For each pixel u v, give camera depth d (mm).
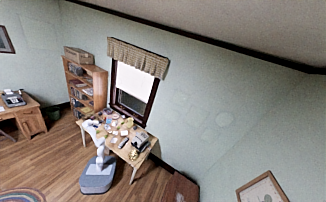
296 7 373
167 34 1270
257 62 1012
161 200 1658
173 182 1561
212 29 867
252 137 1155
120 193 1641
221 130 1404
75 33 1947
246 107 1185
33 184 1436
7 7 1462
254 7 447
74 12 1778
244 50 1007
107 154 2081
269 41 712
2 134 1795
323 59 690
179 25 1086
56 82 2367
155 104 1729
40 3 1691
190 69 1299
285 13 418
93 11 1608
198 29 995
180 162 1961
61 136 2119
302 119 774
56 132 2158
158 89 1602
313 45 571
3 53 1599
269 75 1008
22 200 1290
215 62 1160
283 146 808
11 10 1498
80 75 2022
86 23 1750
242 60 1055
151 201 1675
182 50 1261
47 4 1757
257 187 836
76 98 2215
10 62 1693
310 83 846
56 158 1774
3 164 1513
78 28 1869
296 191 619
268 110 1108
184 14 772
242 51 1020
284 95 1012
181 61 1311
